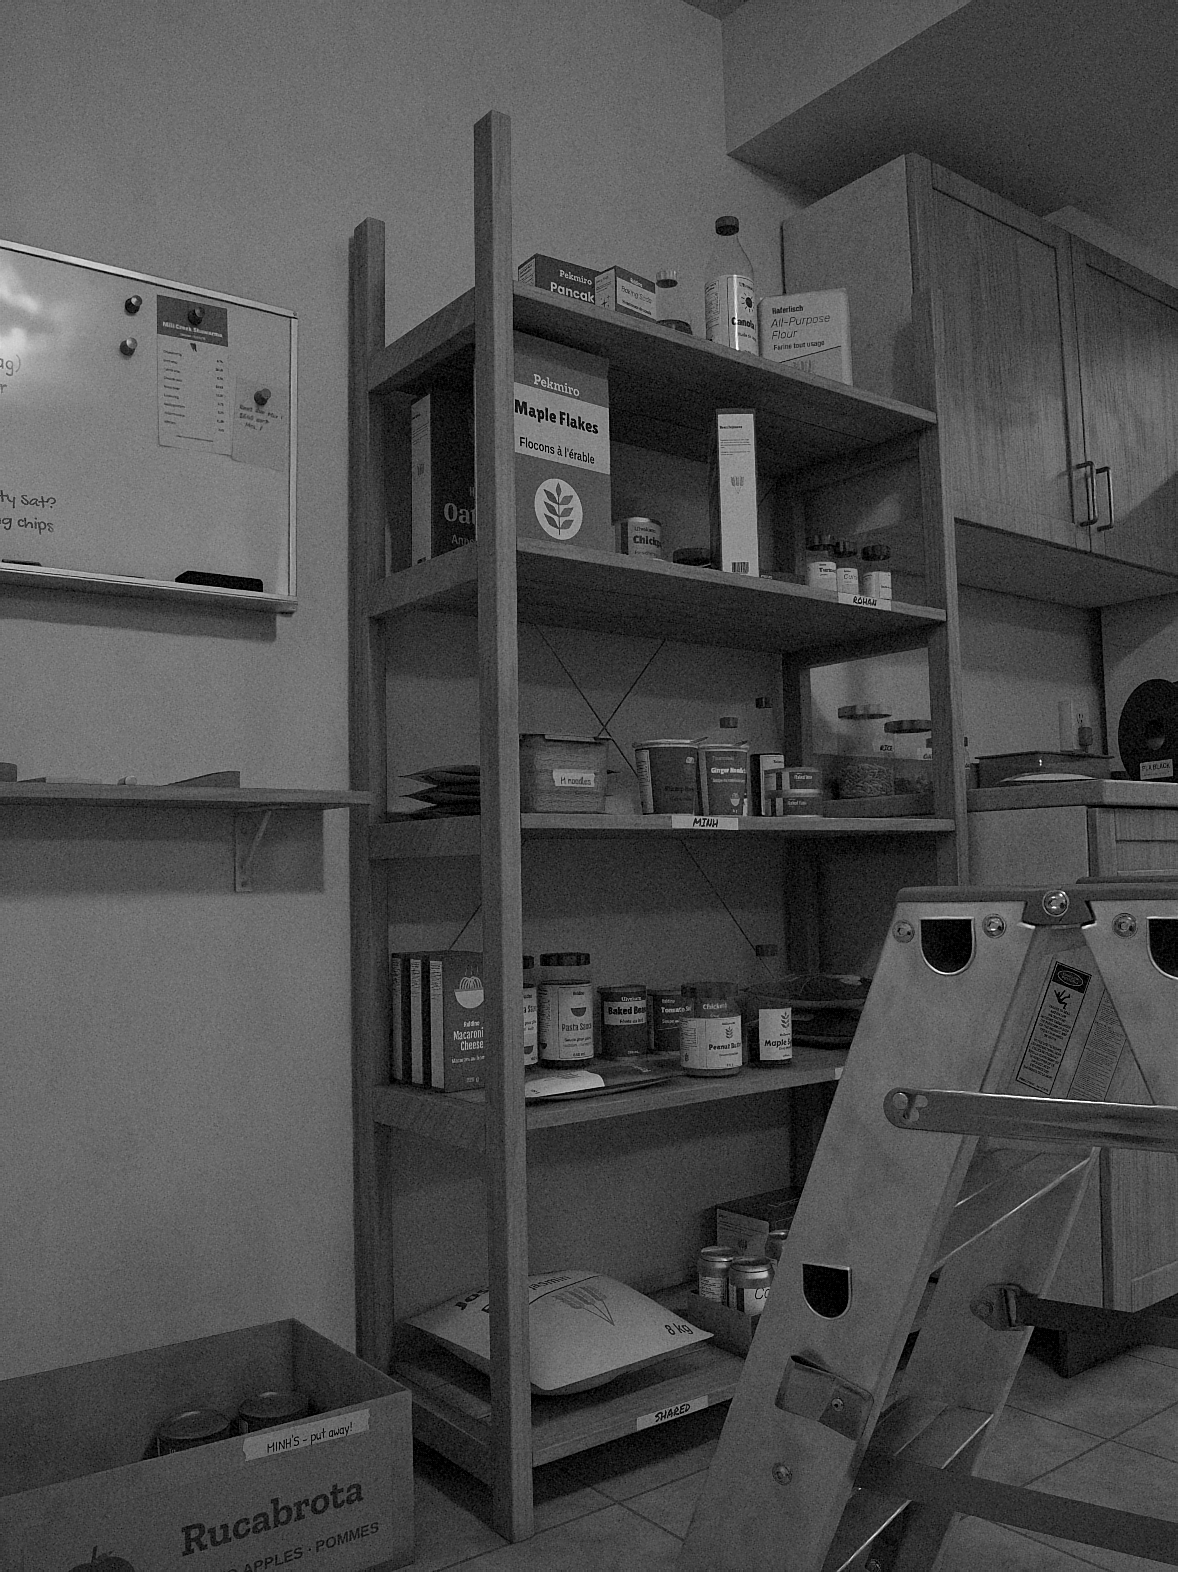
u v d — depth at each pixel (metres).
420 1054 1.757
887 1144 0.809
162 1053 1.676
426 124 2.025
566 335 1.750
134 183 1.730
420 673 1.952
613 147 2.262
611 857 2.148
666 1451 1.732
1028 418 2.404
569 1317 1.676
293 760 1.818
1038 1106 0.750
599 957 2.118
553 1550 1.473
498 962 1.544
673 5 2.379
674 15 2.379
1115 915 0.734
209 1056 1.714
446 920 1.950
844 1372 0.817
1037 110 2.288
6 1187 1.547
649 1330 1.690
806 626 2.126
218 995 1.728
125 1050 1.648
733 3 2.403
